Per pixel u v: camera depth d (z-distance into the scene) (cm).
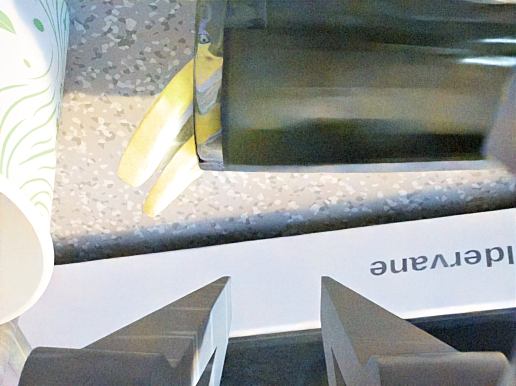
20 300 35.8
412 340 20.5
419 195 46.7
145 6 41.1
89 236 49.5
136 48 42.4
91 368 17.7
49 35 38.6
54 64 38.2
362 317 21.8
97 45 42.4
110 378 17.6
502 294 41.9
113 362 17.8
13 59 36.0
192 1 40.8
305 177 46.3
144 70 43.1
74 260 50.6
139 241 49.5
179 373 19.7
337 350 22.2
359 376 19.5
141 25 41.6
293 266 45.3
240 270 45.8
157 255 47.5
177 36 41.9
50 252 33.8
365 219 47.8
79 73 43.3
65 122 45.1
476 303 41.9
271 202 47.4
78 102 44.3
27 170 33.7
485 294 42.1
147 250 49.9
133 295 46.2
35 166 34.3
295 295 44.2
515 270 42.5
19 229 38.0
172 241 49.4
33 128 35.1
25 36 37.2
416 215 47.5
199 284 45.8
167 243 49.5
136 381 17.5
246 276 45.5
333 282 24.1
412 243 44.6
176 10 41.1
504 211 44.6
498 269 42.7
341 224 48.1
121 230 49.1
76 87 43.8
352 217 47.8
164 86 43.5
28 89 35.8
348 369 20.8
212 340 22.7
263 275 45.3
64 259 50.6
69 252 50.3
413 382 17.4
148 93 43.8
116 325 45.3
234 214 48.0
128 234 49.2
